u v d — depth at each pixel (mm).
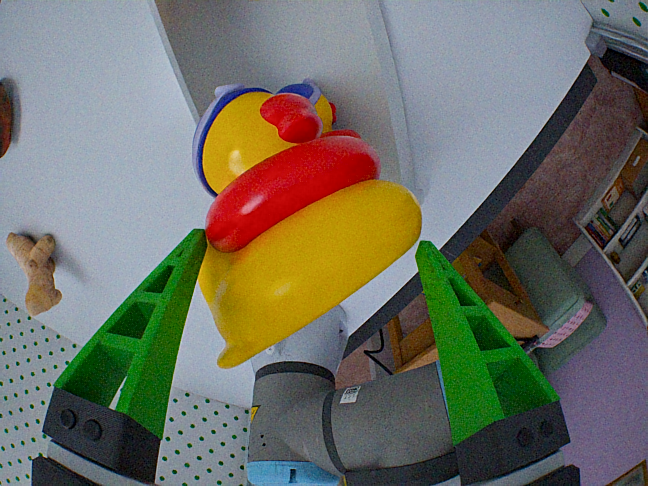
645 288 779
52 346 411
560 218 1289
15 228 274
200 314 373
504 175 256
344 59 185
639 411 586
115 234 290
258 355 312
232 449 497
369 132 218
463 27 174
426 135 235
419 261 97
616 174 1024
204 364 459
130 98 202
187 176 253
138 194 261
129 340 55
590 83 184
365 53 176
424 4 165
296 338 308
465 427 55
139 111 210
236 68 182
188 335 405
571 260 1386
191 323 386
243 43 176
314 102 177
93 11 142
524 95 204
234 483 440
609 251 1031
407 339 970
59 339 432
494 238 1365
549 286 936
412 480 171
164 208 273
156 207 271
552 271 945
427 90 210
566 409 1034
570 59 171
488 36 175
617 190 1066
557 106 205
